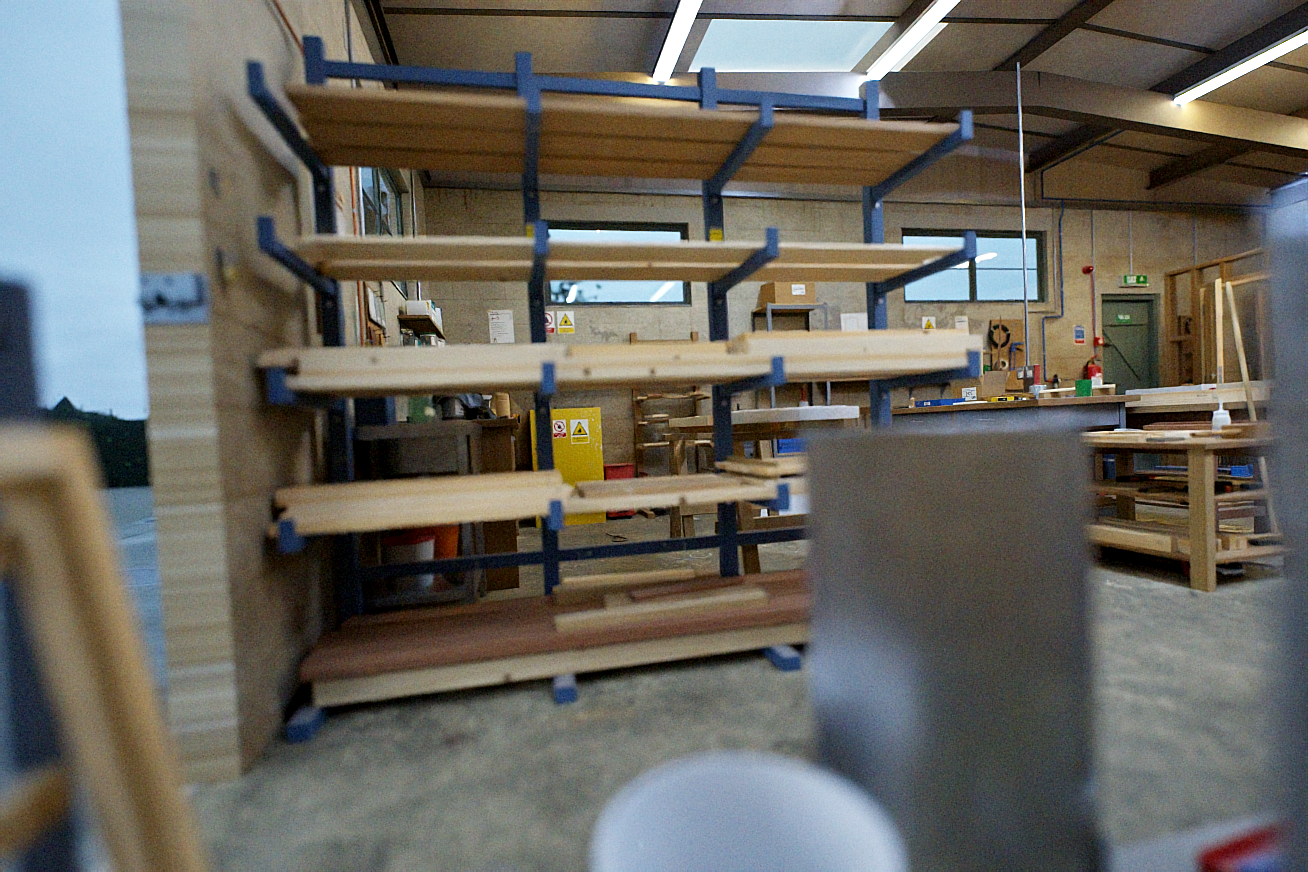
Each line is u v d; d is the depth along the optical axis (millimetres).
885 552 810
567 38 4049
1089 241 6835
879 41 4480
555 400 5616
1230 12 4443
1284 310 365
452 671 1810
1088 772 730
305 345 2097
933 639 792
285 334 1919
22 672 683
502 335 5502
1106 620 2252
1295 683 370
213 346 1454
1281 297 366
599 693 1843
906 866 818
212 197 1491
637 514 5687
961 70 5111
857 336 2081
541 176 5552
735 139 2053
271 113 1678
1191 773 1299
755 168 2294
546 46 4106
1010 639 757
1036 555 742
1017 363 6619
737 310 5973
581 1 3714
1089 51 4916
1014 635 755
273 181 1891
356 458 2669
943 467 778
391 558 2412
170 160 1416
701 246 1900
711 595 2098
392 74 2167
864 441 812
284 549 1622
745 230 5975
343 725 1718
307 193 2210
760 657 2063
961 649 779
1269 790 1230
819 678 850
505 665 1842
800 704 1706
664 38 4150
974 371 2060
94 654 653
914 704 805
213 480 1447
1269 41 4522
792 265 2211
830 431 829
